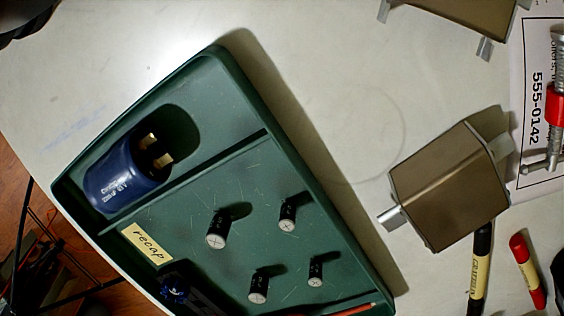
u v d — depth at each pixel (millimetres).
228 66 129
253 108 136
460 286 214
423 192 138
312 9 130
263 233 191
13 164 1138
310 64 142
